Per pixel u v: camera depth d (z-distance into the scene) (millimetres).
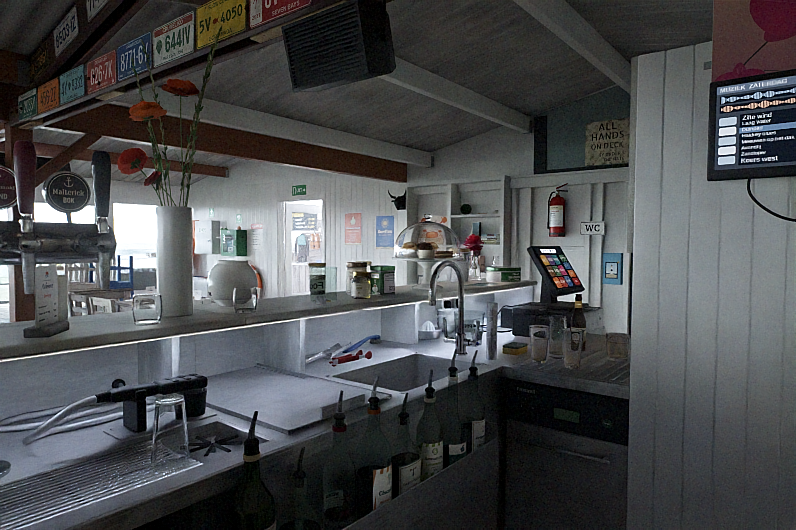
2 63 2904
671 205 1457
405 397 1322
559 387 1775
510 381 1864
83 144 3605
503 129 5599
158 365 1410
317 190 7385
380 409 1239
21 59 2972
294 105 4303
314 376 1618
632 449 1540
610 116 4904
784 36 1266
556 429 1765
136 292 8834
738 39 1323
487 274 2899
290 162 4995
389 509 1206
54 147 6694
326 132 4814
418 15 3229
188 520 960
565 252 5223
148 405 1306
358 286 1932
